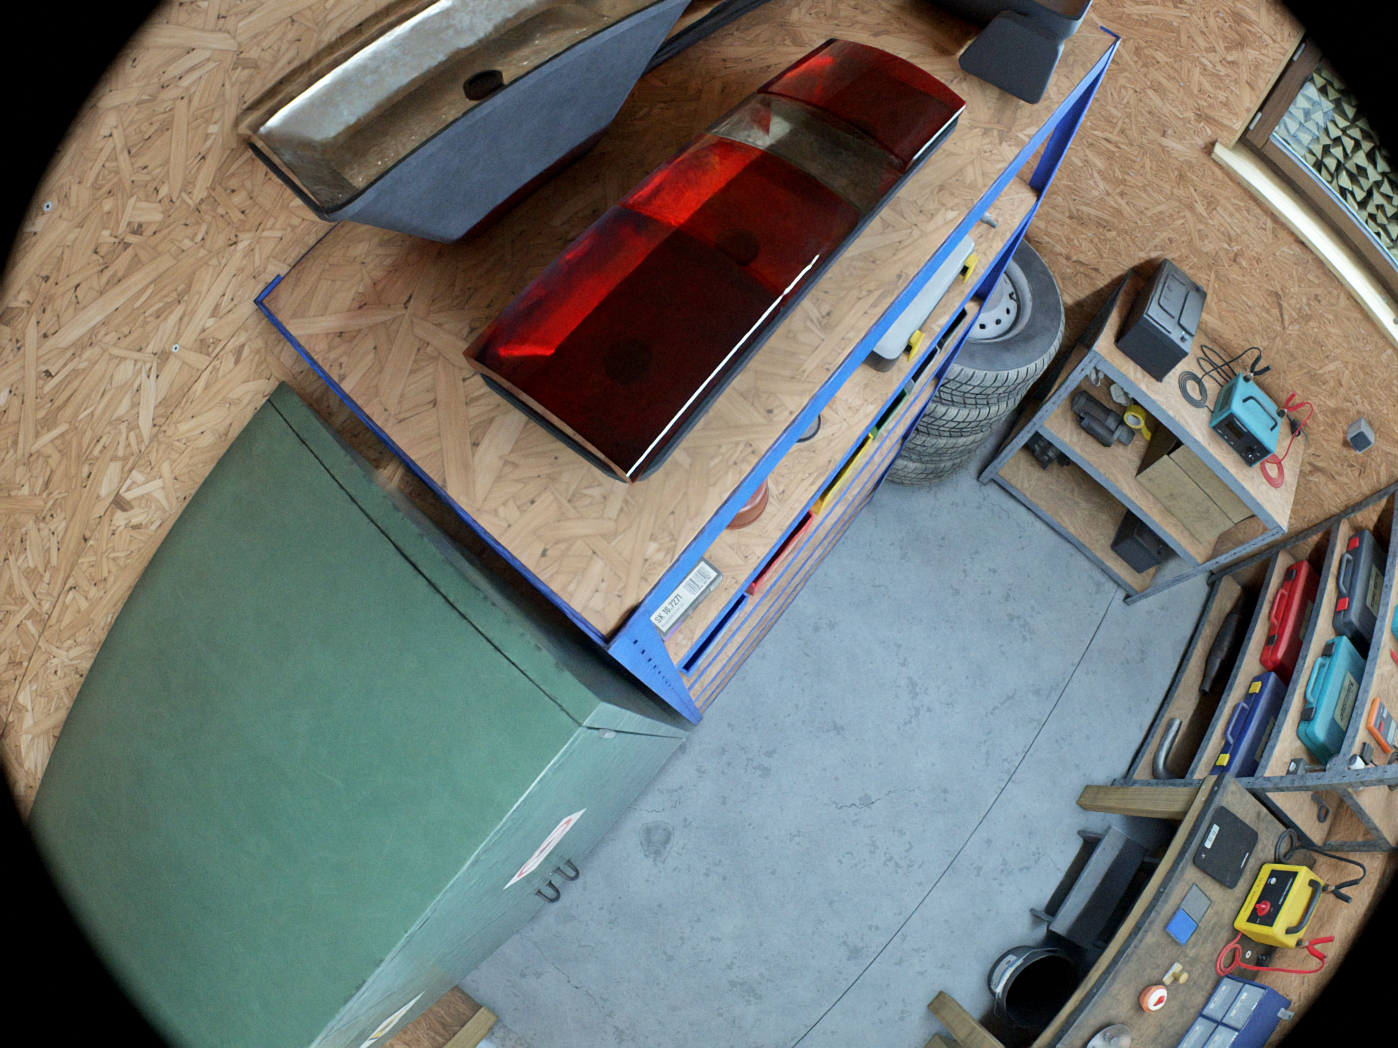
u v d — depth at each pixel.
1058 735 2.188
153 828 0.431
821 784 2.151
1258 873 1.224
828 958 1.959
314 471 0.543
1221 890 1.221
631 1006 1.896
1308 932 1.042
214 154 0.350
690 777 2.157
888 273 0.487
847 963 1.952
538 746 0.478
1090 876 1.798
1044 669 2.263
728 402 0.452
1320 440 1.488
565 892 2.024
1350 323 1.145
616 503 0.430
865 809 2.124
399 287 0.484
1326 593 1.465
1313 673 1.355
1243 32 0.834
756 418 0.448
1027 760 2.164
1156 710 2.204
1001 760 2.167
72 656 0.445
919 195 0.515
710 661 1.092
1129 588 2.252
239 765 0.460
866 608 2.333
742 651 1.791
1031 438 2.309
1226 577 2.242
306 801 0.455
